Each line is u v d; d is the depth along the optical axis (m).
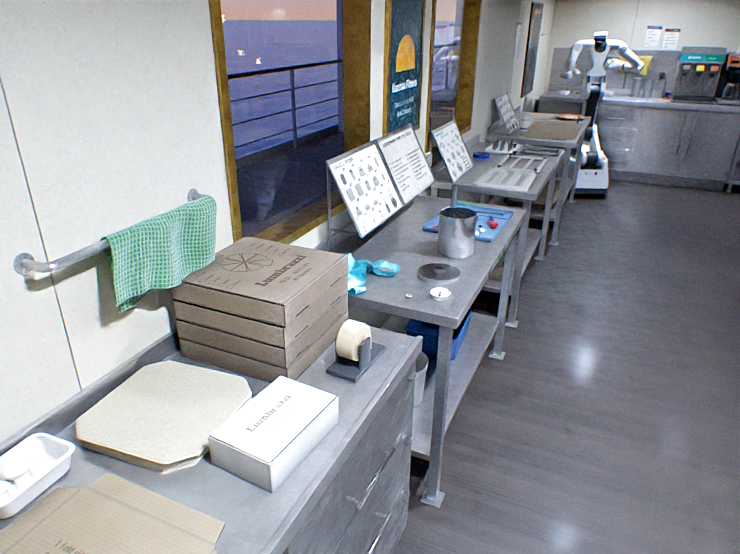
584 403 2.781
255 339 1.381
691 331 3.422
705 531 2.093
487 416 2.688
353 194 2.213
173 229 1.350
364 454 1.381
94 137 1.200
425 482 2.306
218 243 1.655
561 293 3.883
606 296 3.845
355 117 2.428
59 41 1.088
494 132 4.694
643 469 2.378
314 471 1.145
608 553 2.005
